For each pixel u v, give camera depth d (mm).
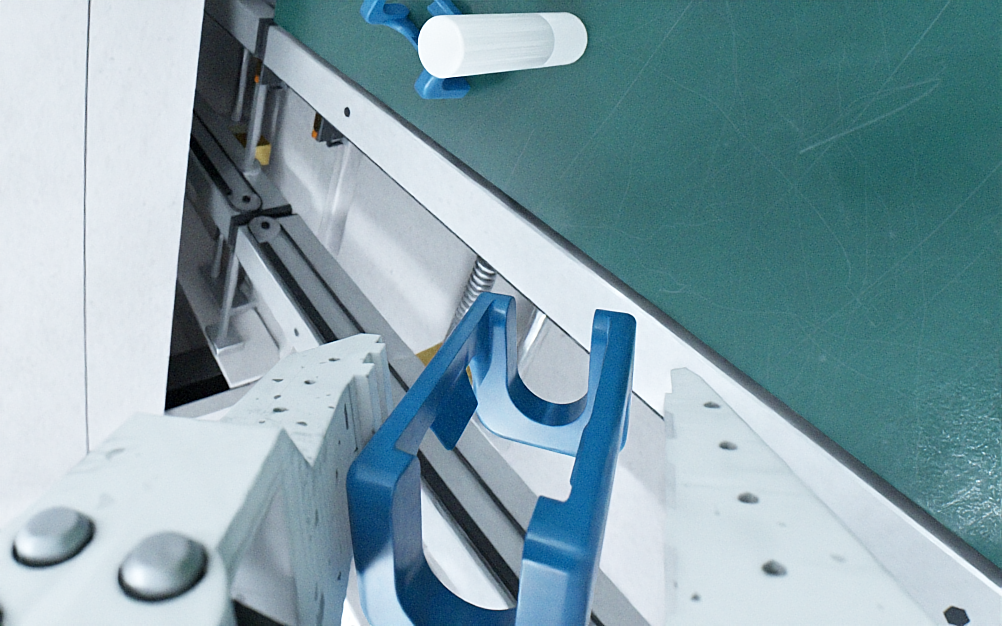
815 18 134
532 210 221
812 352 132
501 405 100
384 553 60
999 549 84
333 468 66
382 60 302
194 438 51
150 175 439
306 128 589
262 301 698
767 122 145
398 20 277
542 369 340
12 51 355
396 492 60
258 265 448
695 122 164
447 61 171
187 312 960
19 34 353
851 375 122
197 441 50
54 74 373
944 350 104
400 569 60
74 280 445
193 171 569
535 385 344
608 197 191
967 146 103
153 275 480
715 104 159
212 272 736
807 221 135
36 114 378
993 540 86
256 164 564
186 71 418
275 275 429
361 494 61
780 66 142
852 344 123
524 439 97
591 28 196
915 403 108
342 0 332
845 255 126
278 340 664
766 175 146
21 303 430
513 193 229
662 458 267
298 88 382
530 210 221
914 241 112
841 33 128
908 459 107
